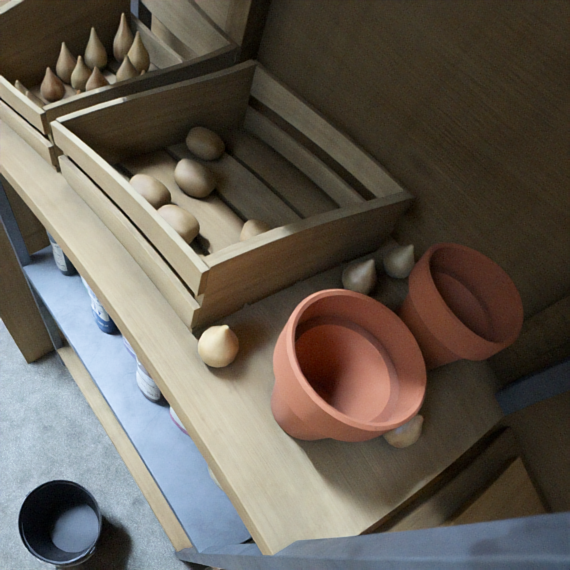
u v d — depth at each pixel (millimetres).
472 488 314
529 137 224
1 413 1329
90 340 777
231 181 352
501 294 227
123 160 366
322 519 305
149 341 339
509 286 218
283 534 306
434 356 277
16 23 341
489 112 232
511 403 286
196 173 325
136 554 1225
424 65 247
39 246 873
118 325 367
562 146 217
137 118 313
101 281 352
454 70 238
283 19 308
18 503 1278
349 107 299
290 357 223
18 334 1162
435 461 303
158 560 1217
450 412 307
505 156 233
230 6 318
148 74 293
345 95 296
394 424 211
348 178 363
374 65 269
